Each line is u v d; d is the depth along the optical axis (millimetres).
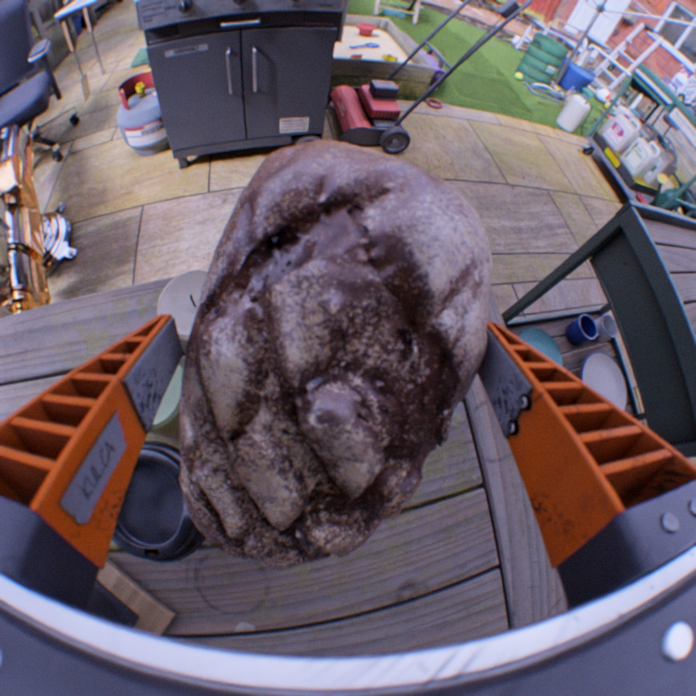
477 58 2315
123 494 63
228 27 741
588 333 988
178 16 621
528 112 2046
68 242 1077
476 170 1583
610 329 1004
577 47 1949
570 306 1373
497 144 1726
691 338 353
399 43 1808
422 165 1519
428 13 2735
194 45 760
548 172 1731
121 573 228
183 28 687
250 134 1210
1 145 774
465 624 265
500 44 2702
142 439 75
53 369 286
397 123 1406
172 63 795
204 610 238
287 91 1054
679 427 401
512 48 2737
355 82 1616
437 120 1705
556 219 1572
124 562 239
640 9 1845
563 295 1387
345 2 761
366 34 1783
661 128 2238
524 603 277
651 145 1430
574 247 1523
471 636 260
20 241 761
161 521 173
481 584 282
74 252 1079
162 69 802
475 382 356
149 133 1173
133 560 242
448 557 289
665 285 391
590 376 957
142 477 181
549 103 2229
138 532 166
